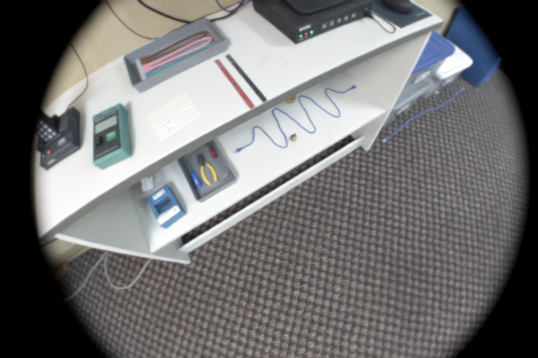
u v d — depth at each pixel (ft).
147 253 2.449
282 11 1.683
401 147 4.252
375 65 2.937
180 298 3.339
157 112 1.500
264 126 3.177
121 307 3.289
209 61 1.695
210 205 2.721
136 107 1.541
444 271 3.269
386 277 3.312
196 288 3.397
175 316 3.227
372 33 1.752
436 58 3.016
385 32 1.755
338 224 3.704
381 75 2.942
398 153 4.200
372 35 1.740
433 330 2.923
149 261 3.591
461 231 3.506
